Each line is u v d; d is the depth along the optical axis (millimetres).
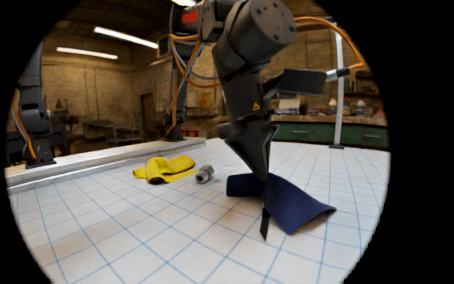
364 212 199
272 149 656
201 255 158
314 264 135
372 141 913
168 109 568
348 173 352
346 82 3178
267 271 135
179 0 3524
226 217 220
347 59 3189
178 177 373
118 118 8238
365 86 2965
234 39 176
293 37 158
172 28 398
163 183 345
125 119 8535
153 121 7205
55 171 351
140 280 130
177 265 147
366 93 2960
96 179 378
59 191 310
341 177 332
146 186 332
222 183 335
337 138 635
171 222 213
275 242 169
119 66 7898
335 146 627
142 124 8553
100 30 4449
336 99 3543
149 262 150
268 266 140
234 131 189
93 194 298
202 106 5907
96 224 208
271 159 505
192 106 6099
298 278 123
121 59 7917
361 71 2895
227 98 228
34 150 334
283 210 197
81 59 6522
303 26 3089
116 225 207
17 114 267
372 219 179
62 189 320
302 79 170
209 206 250
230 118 236
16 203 247
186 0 3494
